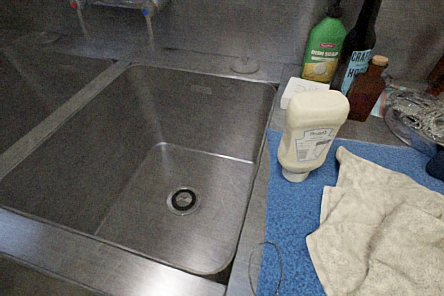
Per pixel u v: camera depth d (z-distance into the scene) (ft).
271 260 0.958
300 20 1.765
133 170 2.452
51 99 2.853
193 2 1.901
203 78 1.997
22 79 2.587
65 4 2.260
